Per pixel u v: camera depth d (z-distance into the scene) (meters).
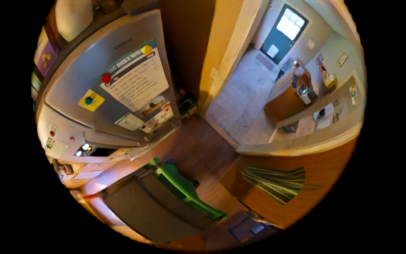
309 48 1.664
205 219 0.295
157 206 0.318
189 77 1.231
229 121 1.828
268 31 2.502
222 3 0.409
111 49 0.184
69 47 0.118
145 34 0.234
